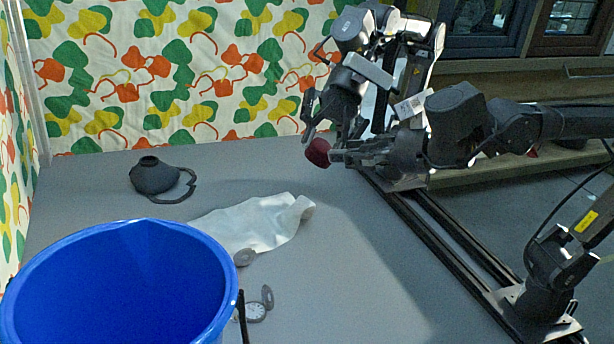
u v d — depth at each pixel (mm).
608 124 645
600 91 2932
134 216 1096
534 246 838
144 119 1344
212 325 508
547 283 810
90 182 1205
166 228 656
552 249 814
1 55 976
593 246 780
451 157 638
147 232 677
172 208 1137
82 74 1218
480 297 941
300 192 1252
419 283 980
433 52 1068
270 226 1076
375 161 682
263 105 1462
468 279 963
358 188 1296
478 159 2916
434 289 968
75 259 621
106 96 1271
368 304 915
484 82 2514
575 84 2805
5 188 886
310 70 1458
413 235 1127
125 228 652
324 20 1388
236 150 1430
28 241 987
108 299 687
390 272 1003
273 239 1051
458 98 599
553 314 867
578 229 784
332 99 818
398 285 969
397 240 1104
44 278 580
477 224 2635
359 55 756
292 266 993
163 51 1264
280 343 815
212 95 1383
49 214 1074
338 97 824
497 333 877
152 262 690
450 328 878
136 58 1247
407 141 669
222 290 605
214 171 1309
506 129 610
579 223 786
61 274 608
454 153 633
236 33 1312
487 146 635
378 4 842
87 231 627
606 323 2039
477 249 1052
